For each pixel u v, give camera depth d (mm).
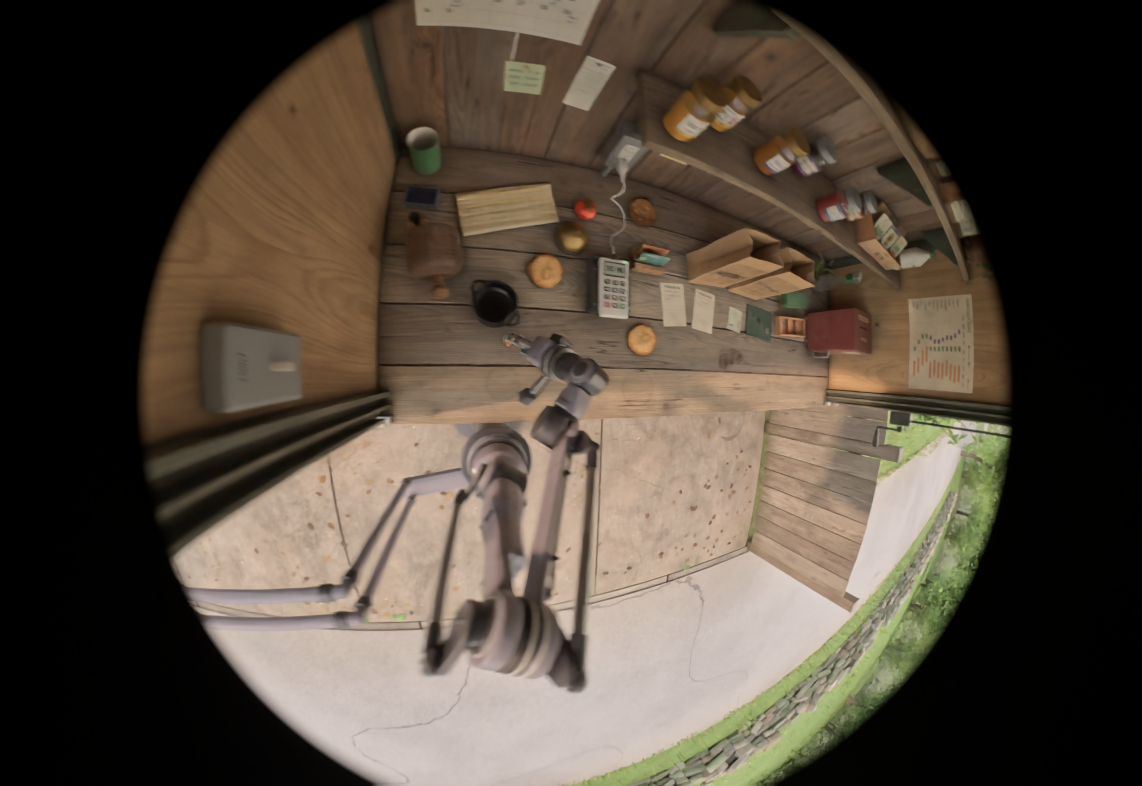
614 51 333
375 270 535
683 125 359
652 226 776
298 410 282
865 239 595
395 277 578
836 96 304
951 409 609
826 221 545
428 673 173
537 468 1618
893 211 581
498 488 438
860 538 1377
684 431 1926
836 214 503
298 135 195
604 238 728
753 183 461
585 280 721
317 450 307
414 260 502
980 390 512
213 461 147
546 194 657
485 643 190
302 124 193
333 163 289
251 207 165
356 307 459
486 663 179
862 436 1446
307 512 1219
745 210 825
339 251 368
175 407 111
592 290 686
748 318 913
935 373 680
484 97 437
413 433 1389
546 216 664
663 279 795
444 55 324
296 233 250
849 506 1488
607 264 671
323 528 1253
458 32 275
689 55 321
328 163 277
